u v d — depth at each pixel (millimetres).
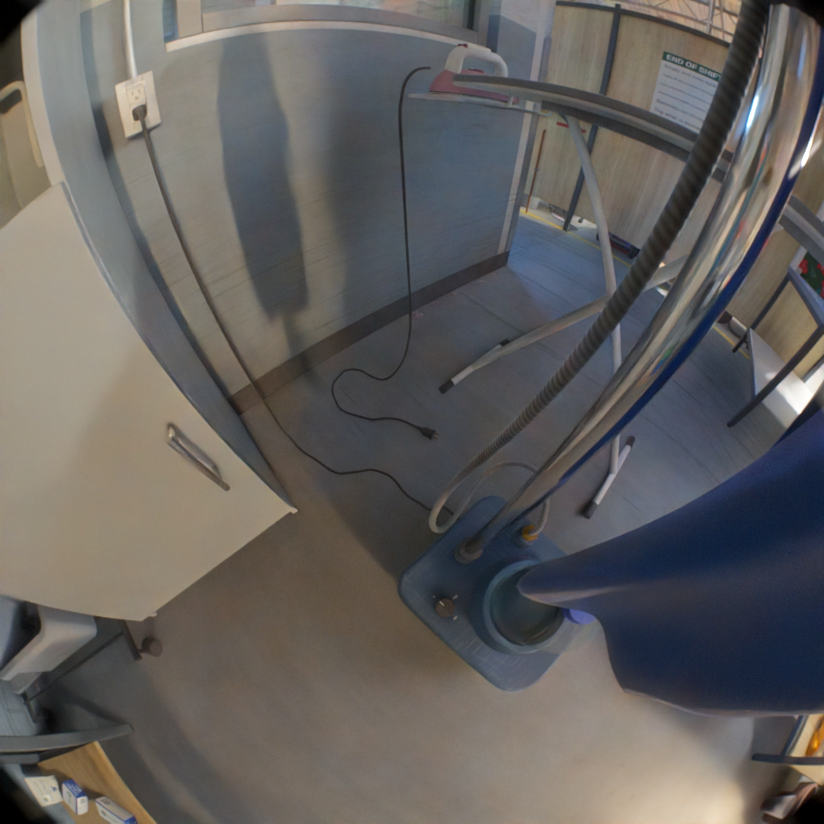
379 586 696
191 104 301
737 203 50
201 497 456
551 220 2163
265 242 664
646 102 961
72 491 236
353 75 462
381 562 733
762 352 1060
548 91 280
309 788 332
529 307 1373
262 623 607
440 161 839
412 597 520
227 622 591
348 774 378
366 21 353
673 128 199
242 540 640
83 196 139
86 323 182
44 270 118
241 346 814
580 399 1067
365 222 838
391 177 776
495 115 804
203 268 585
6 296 91
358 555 740
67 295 151
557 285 1520
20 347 124
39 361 149
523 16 464
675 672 119
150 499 364
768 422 1054
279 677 527
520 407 1034
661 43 559
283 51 323
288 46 318
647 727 399
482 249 1352
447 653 601
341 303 999
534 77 731
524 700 517
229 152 440
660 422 1022
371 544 759
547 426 993
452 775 389
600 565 146
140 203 372
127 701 346
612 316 137
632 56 766
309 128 517
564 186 1824
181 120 313
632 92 972
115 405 253
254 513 612
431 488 859
